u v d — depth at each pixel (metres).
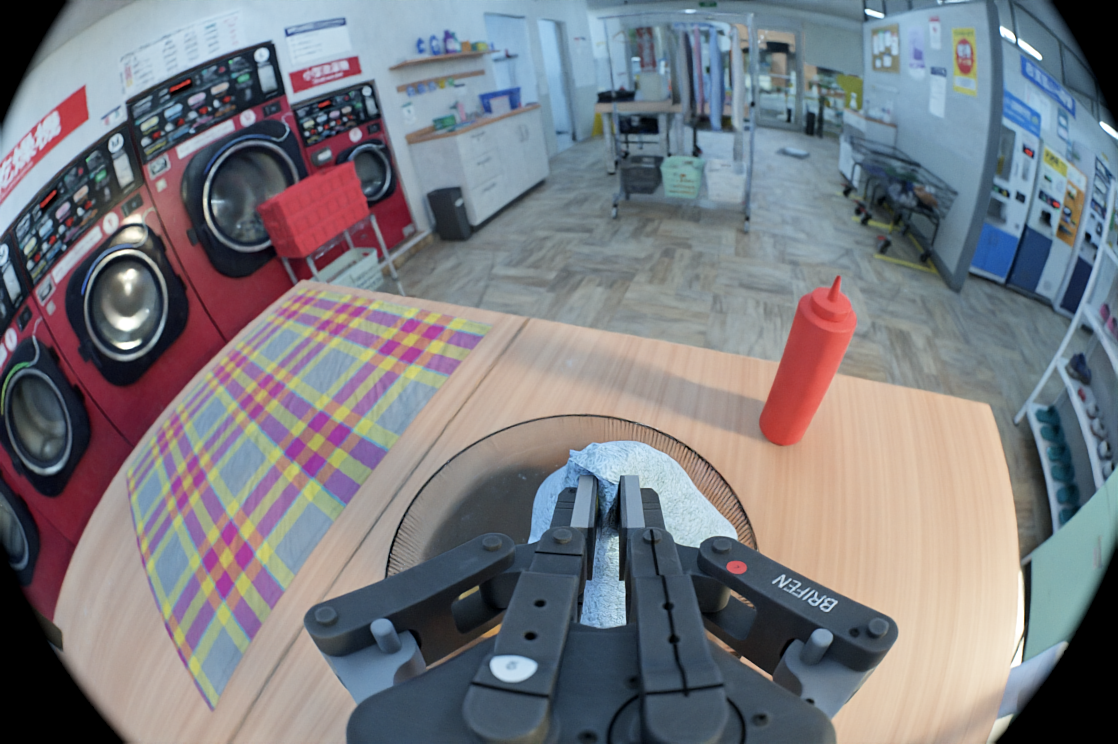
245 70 1.192
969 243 1.301
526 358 0.499
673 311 1.780
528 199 3.379
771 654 0.054
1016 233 1.145
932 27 0.985
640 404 0.412
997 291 1.422
